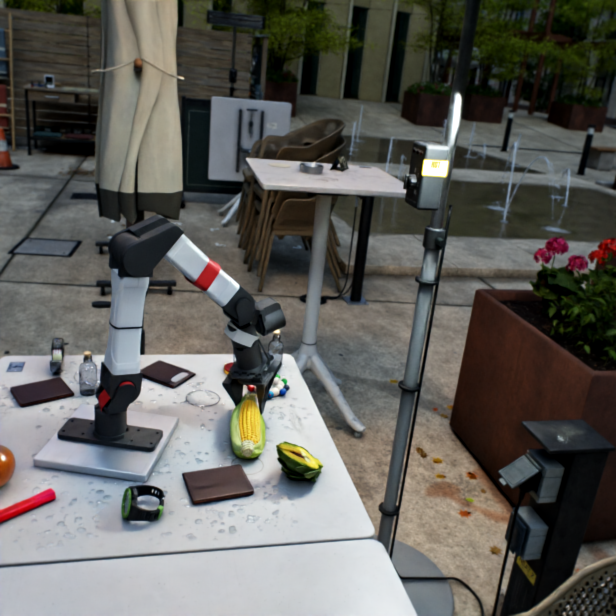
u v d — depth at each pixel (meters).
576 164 14.030
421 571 2.096
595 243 6.613
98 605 0.951
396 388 3.353
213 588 1.002
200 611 0.958
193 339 3.687
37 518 1.110
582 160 12.281
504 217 7.248
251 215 4.770
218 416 1.477
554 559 1.545
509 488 2.502
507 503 2.527
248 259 5.235
